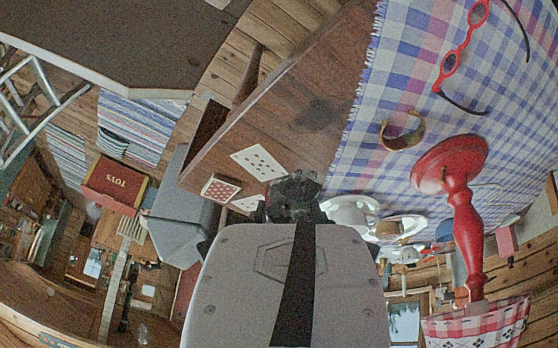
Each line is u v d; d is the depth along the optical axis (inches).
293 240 4.73
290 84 8.21
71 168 90.80
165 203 49.27
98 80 4.86
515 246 11.22
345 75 7.22
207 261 4.37
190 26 7.01
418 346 30.56
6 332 28.51
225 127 11.52
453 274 18.52
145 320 157.39
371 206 14.65
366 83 7.20
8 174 56.41
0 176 50.31
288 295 2.88
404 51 5.44
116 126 56.71
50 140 69.54
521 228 13.62
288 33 29.36
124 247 98.41
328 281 3.33
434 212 14.88
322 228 5.12
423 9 3.77
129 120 53.78
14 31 2.92
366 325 2.33
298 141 11.11
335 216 14.91
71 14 4.25
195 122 51.84
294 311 2.54
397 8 4.21
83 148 70.93
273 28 29.08
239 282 3.59
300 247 4.24
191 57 6.56
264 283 3.49
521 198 8.98
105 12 5.04
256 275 3.72
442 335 4.64
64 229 161.90
